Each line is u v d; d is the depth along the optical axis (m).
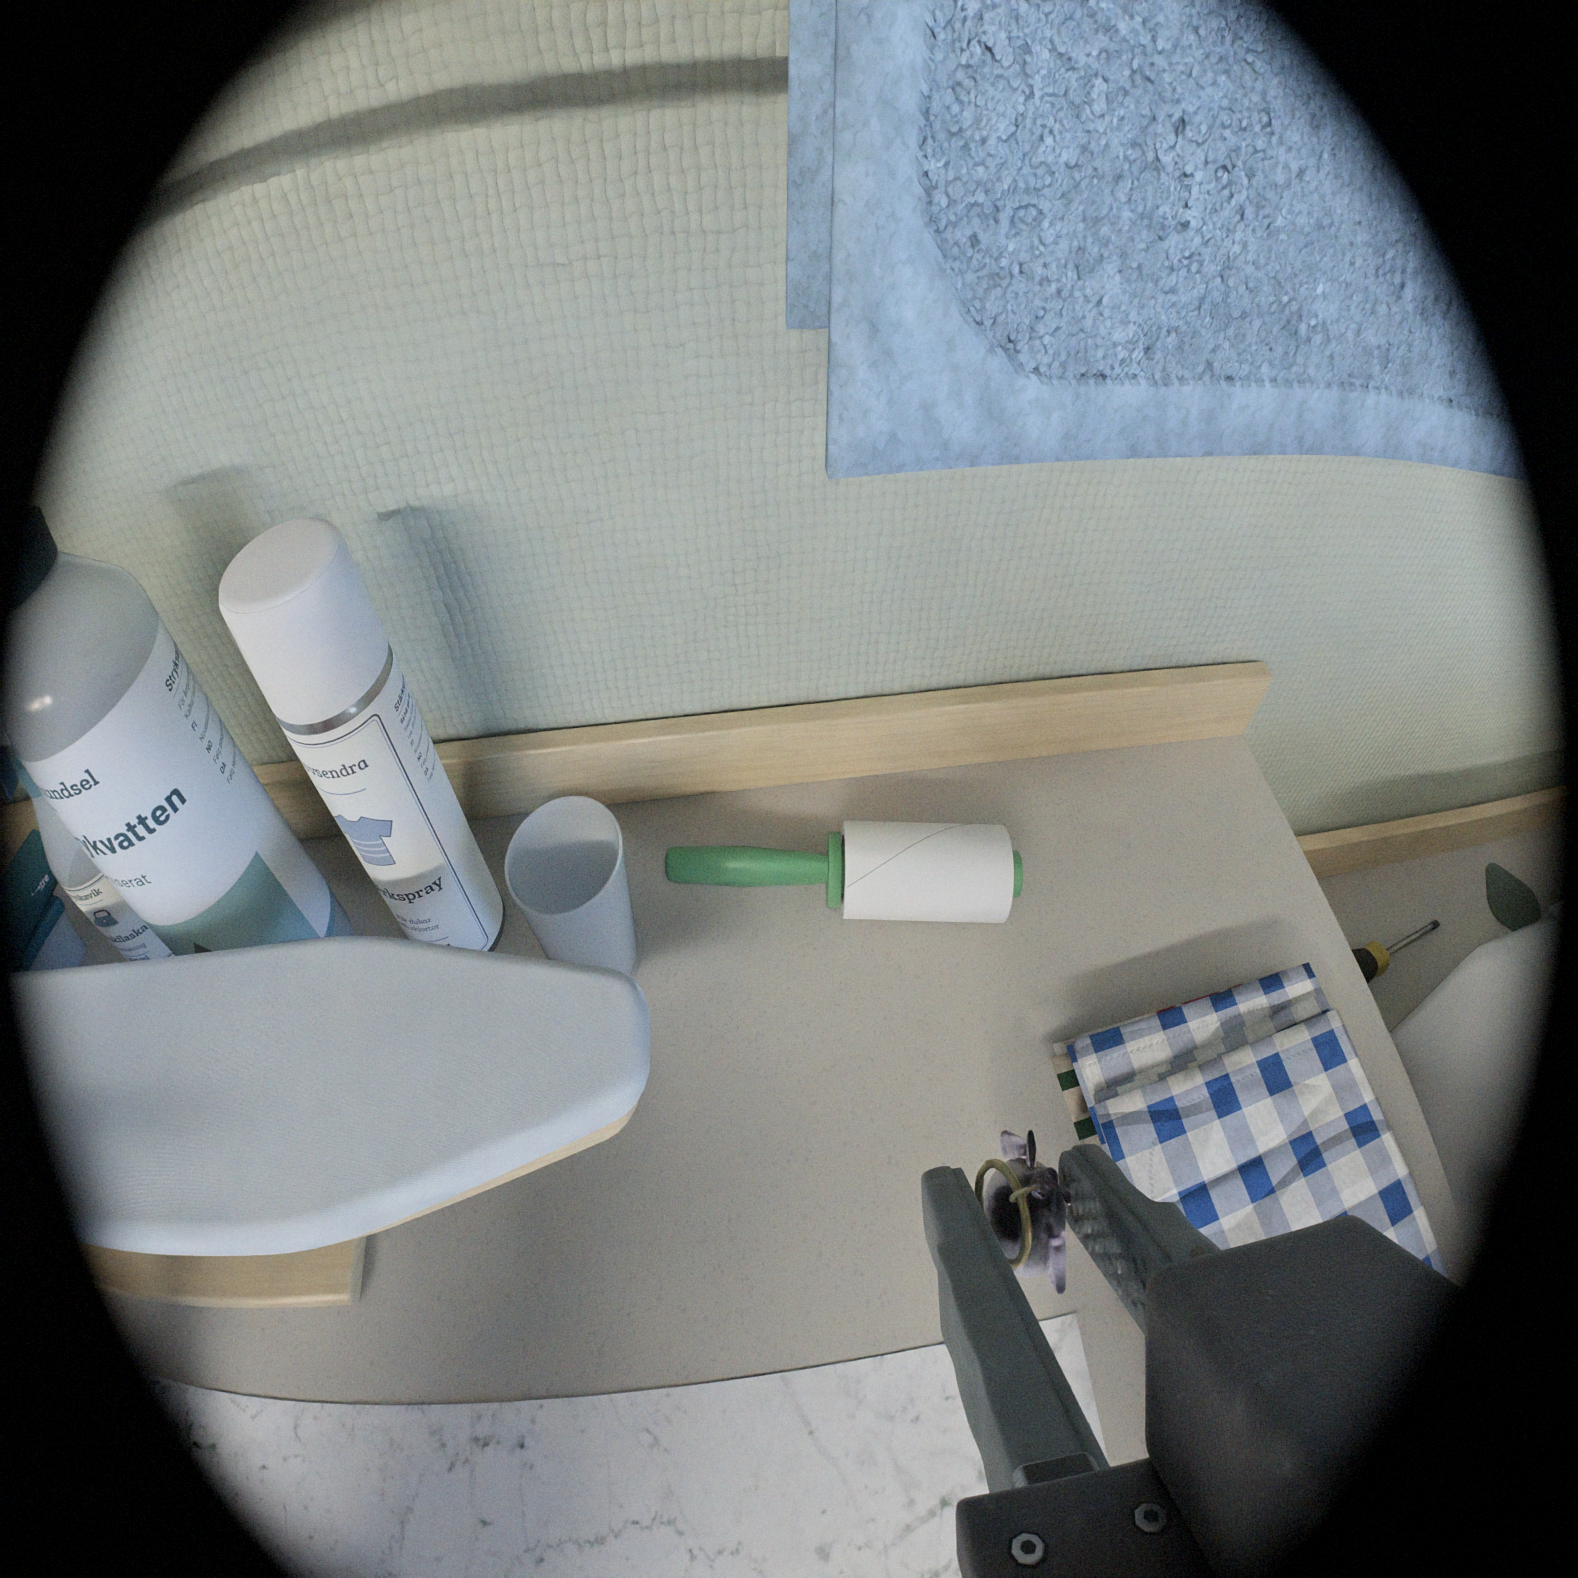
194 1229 0.229
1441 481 0.404
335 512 0.344
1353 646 0.498
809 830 0.473
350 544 0.356
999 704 0.466
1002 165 0.090
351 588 0.273
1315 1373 0.056
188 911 0.308
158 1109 0.251
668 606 0.409
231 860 0.317
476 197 0.266
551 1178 0.356
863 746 0.477
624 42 0.240
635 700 0.452
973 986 0.413
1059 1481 0.078
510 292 0.292
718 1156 0.363
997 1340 0.119
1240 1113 0.332
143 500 0.318
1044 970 0.418
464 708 0.439
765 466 0.361
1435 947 0.641
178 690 0.280
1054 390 0.111
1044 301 0.102
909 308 0.101
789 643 0.437
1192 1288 0.072
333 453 0.324
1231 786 0.492
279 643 0.254
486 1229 0.342
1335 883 0.685
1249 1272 0.072
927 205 0.092
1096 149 0.089
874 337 0.103
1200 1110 0.333
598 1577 0.266
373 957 0.290
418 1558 0.264
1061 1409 0.101
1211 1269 0.075
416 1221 0.342
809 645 0.441
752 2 0.236
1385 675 0.524
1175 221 0.095
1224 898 0.443
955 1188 0.171
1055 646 0.466
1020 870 0.414
